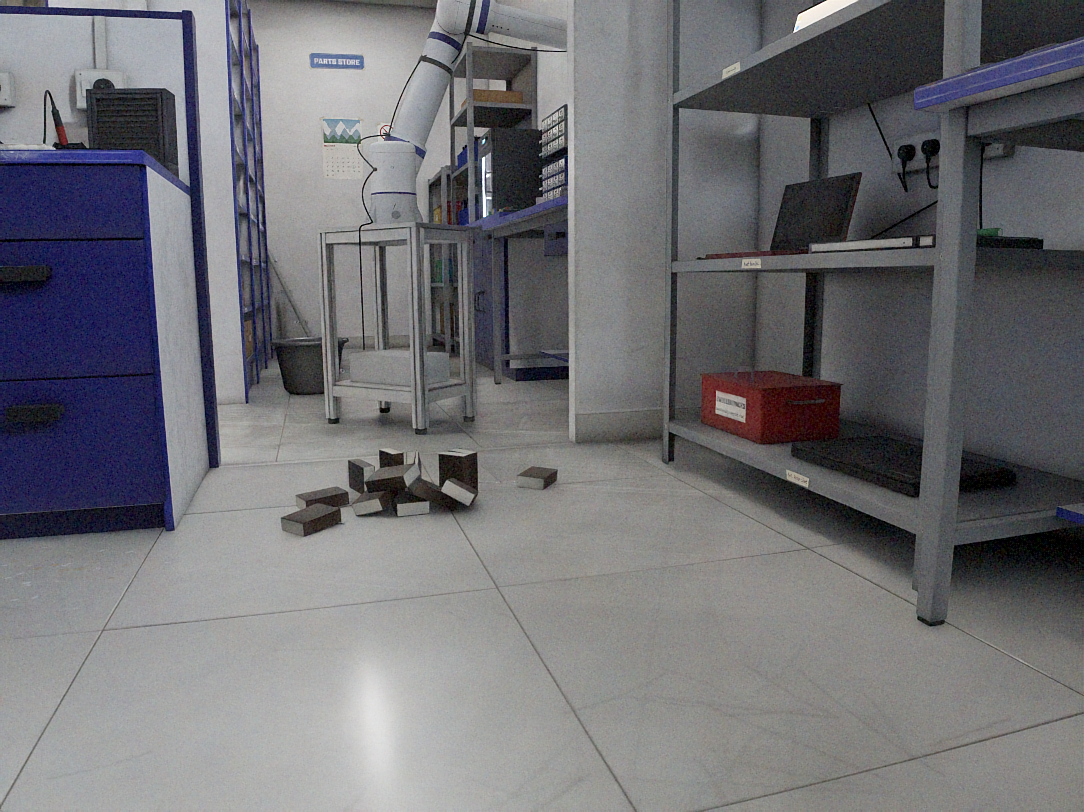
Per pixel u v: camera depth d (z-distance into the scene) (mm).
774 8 2320
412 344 2525
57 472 1478
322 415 2968
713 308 2486
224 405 3231
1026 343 1546
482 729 866
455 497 1673
